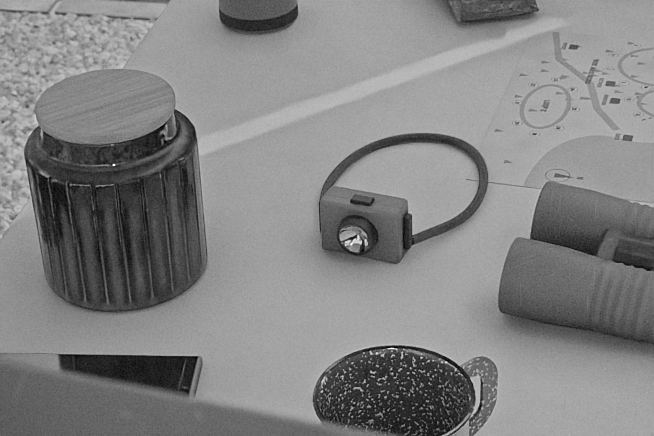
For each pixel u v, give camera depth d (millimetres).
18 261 1145
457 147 1262
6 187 2678
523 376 1007
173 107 1053
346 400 911
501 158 1243
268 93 1355
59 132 1025
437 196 1199
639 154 1240
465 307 1074
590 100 1320
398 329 1055
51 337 1063
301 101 1340
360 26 1462
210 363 1031
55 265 1081
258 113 1324
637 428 959
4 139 2831
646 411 973
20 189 2672
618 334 1023
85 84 1078
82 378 325
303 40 1442
